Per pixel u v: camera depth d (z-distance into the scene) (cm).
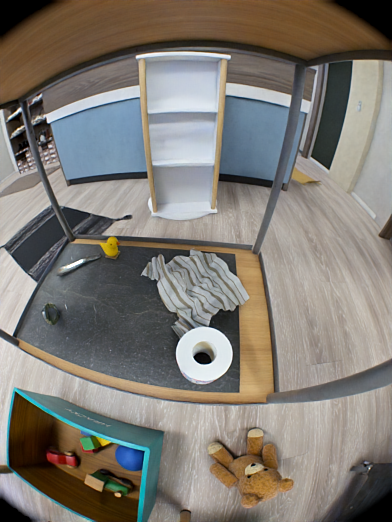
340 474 17.9
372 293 70.7
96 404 42.8
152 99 62.3
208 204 111.1
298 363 52.8
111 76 73.7
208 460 33.1
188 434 39.2
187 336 32.3
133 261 56.3
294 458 29.7
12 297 65.6
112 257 56.6
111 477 24.2
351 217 124.0
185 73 53.2
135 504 17.4
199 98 64.4
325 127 186.8
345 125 133.5
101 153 127.2
